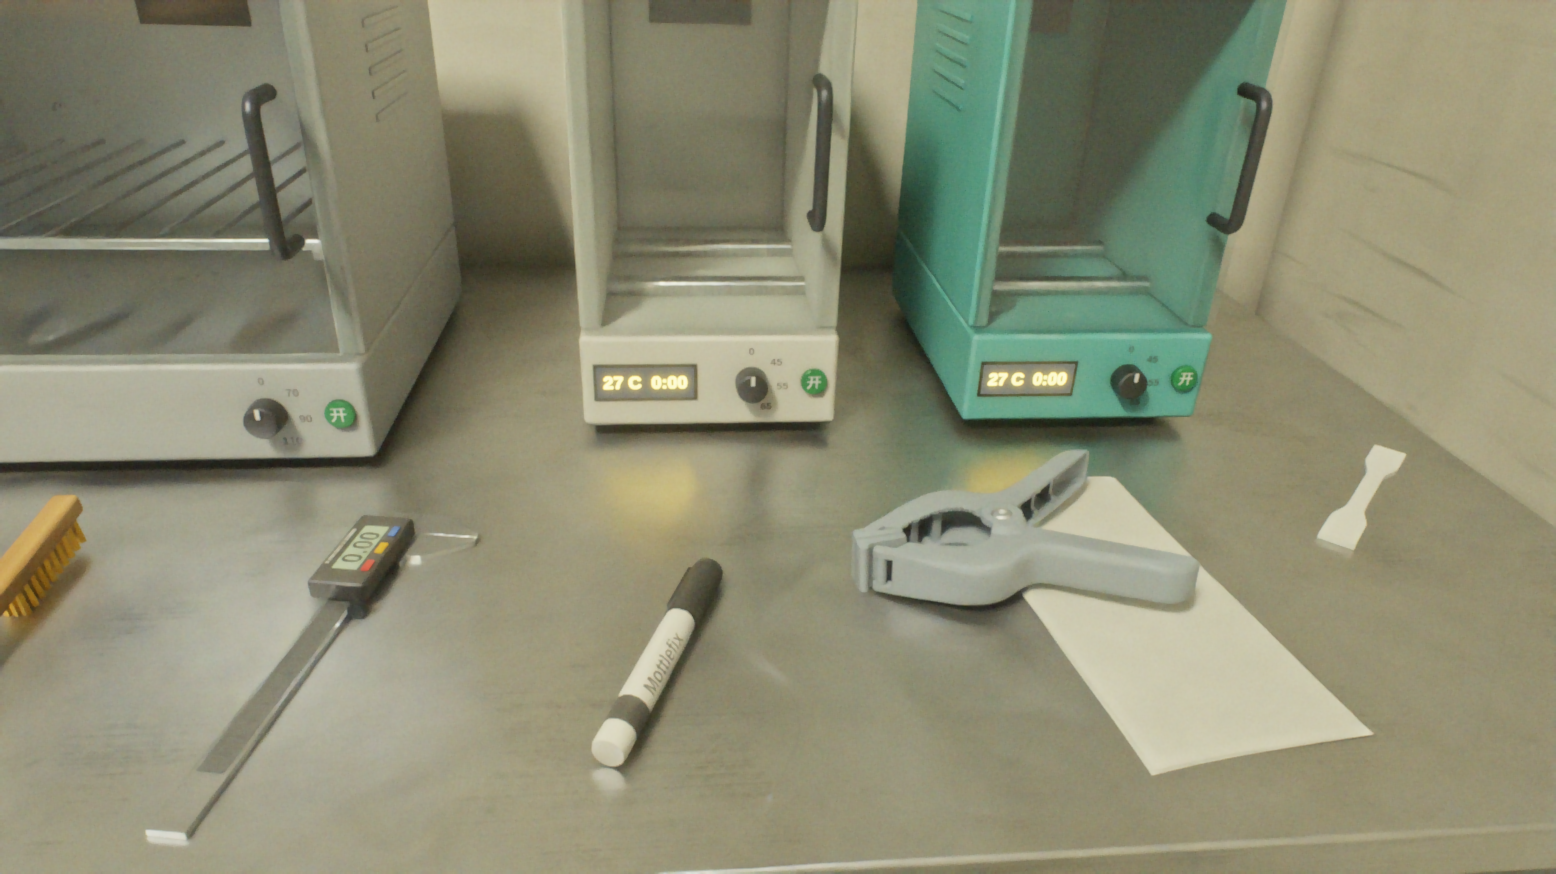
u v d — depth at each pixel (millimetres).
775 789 417
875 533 536
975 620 520
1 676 461
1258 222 1069
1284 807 417
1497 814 417
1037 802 415
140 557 545
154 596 516
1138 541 588
